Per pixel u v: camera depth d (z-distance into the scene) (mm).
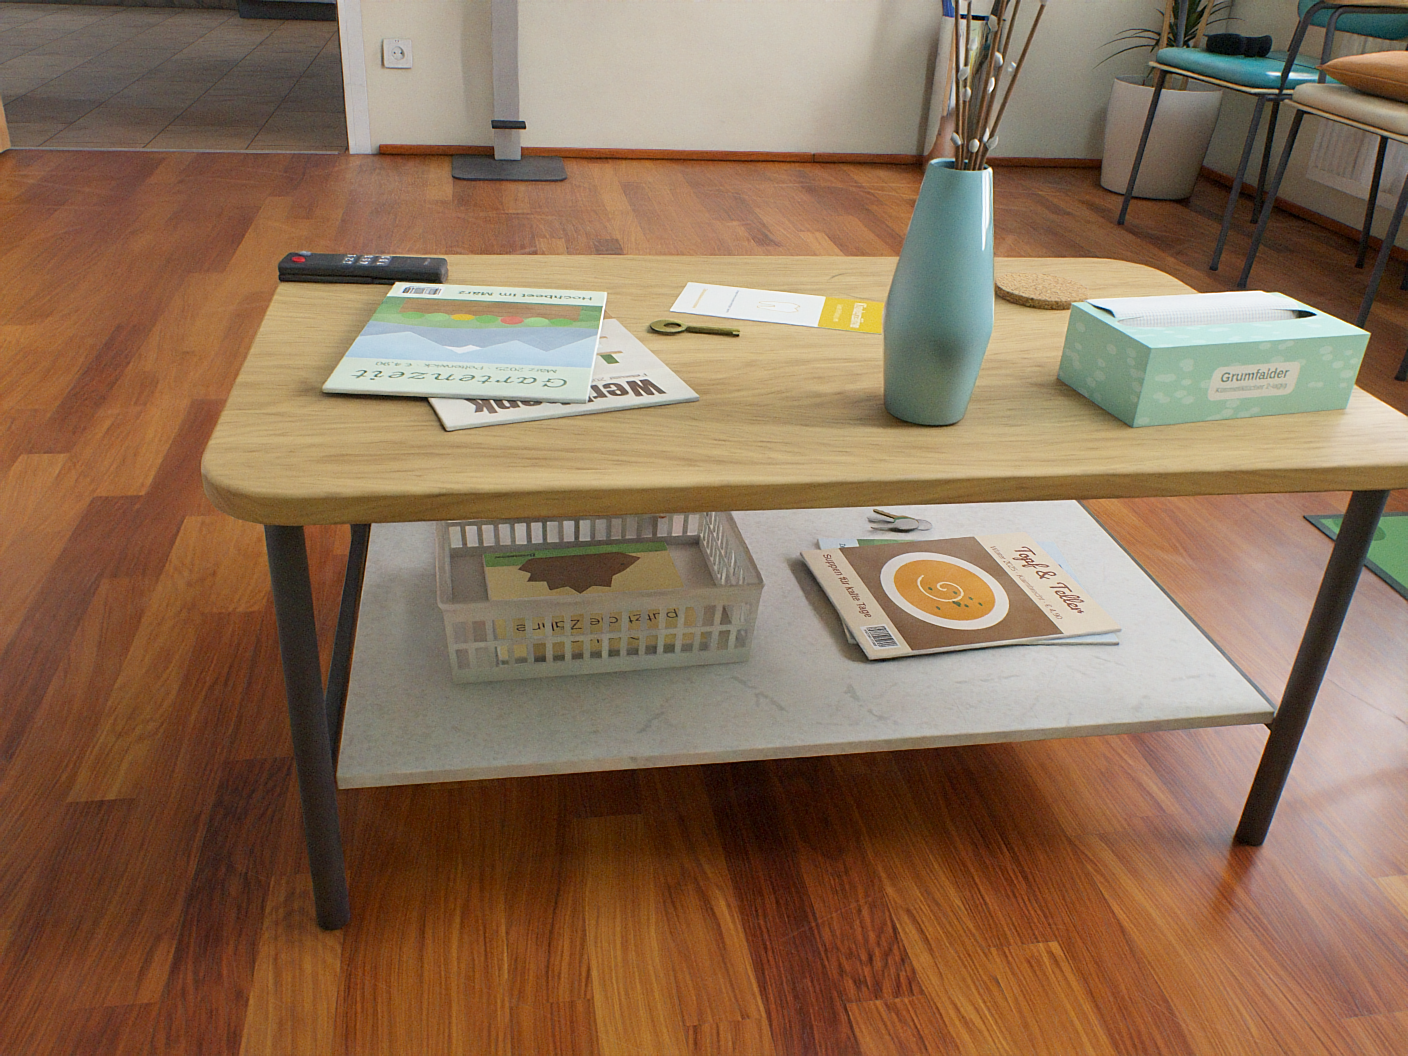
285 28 6352
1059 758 1316
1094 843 1200
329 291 1200
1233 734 1371
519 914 1079
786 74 3892
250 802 1186
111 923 1044
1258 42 3103
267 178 3432
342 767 1006
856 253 3066
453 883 1107
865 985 1030
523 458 887
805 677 1156
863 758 1298
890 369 973
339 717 1090
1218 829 1228
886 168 4009
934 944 1074
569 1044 962
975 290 924
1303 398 1046
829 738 1076
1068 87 4070
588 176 3666
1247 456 963
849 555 1350
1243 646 1536
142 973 999
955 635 1217
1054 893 1137
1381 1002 1042
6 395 2012
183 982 994
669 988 1016
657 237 3097
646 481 865
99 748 1244
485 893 1099
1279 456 967
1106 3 3958
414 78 3706
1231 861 1188
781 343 1137
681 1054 960
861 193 3665
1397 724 1404
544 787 1230
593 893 1106
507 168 3668
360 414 941
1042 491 923
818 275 1339
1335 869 1185
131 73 4875
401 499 834
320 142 3895
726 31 3798
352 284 1223
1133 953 1077
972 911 1112
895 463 915
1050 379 1092
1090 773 1296
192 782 1207
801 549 1377
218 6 6940
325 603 1508
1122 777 1293
